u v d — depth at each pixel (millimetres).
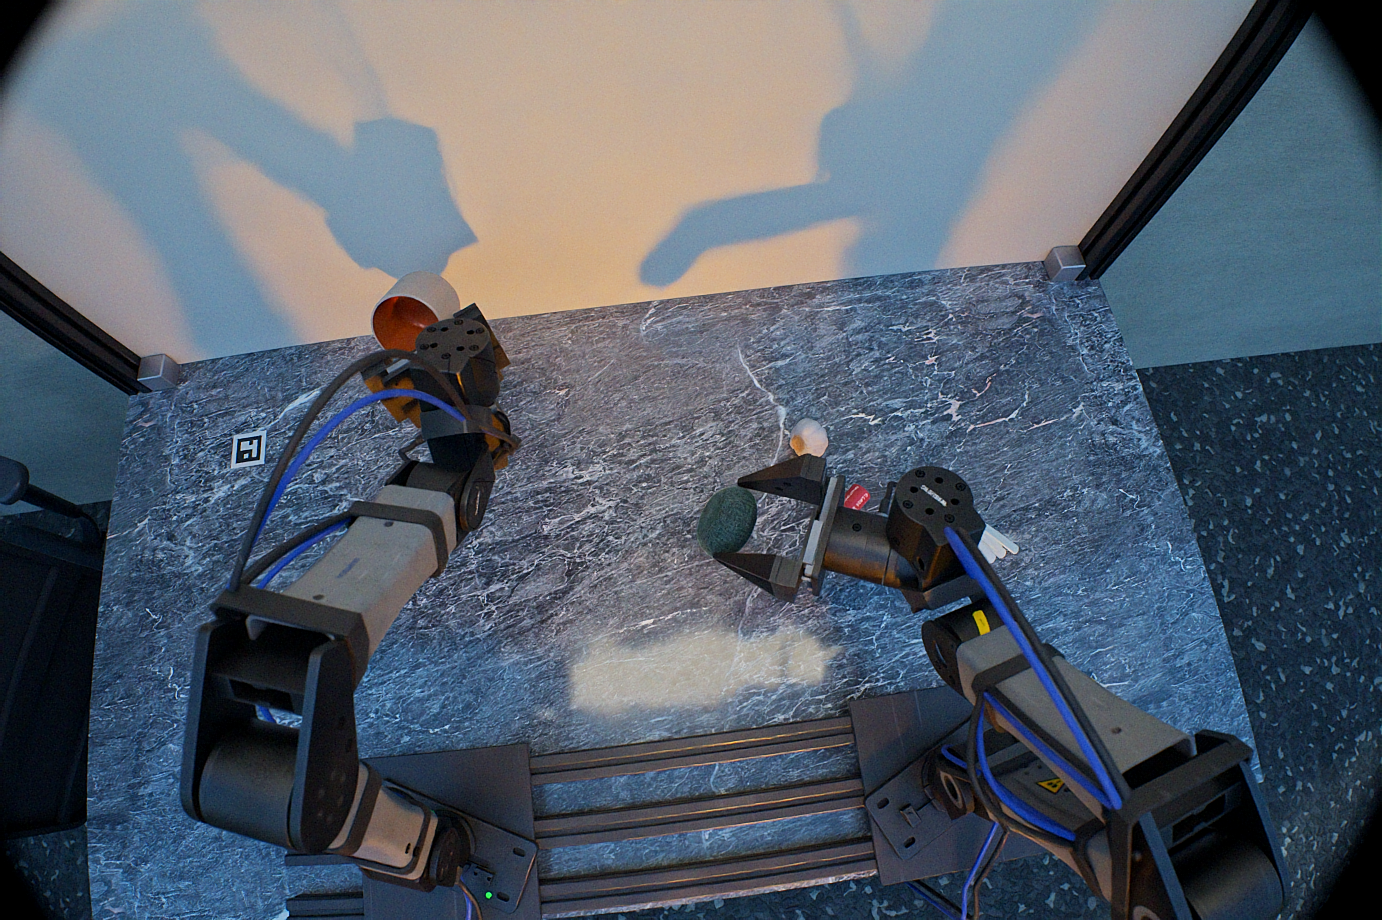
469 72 574
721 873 675
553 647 785
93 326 800
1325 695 1475
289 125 591
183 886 691
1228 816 345
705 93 630
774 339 922
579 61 580
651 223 796
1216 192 1078
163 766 738
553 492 851
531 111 624
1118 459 855
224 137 588
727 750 717
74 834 1402
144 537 836
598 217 775
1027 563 811
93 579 962
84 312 778
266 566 407
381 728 756
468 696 767
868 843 682
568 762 714
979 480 848
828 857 678
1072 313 932
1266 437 1716
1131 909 347
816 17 564
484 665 779
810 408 886
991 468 854
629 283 901
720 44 581
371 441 878
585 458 866
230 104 556
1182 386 1771
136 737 749
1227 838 336
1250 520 1637
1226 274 1349
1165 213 1127
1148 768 363
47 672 886
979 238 897
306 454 380
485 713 761
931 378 898
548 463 864
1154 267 1297
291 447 361
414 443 640
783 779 733
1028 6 564
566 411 889
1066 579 803
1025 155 751
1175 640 774
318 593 404
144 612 802
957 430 872
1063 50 612
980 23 580
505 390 901
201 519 844
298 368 918
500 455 615
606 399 894
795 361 910
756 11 553
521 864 665
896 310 935
